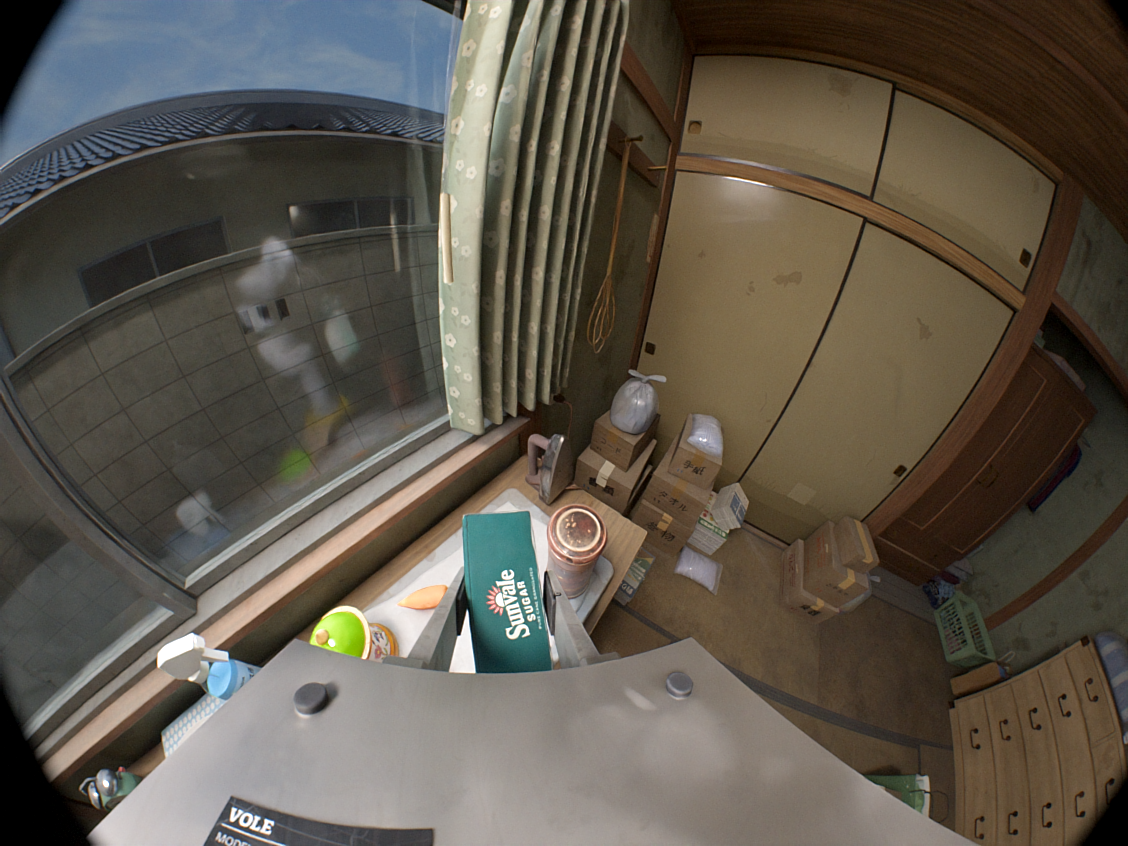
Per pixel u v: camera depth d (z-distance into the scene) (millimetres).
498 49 156
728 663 770
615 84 302
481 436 598
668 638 887
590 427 1251
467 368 429
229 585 141
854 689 511
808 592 856
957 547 591
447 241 278
